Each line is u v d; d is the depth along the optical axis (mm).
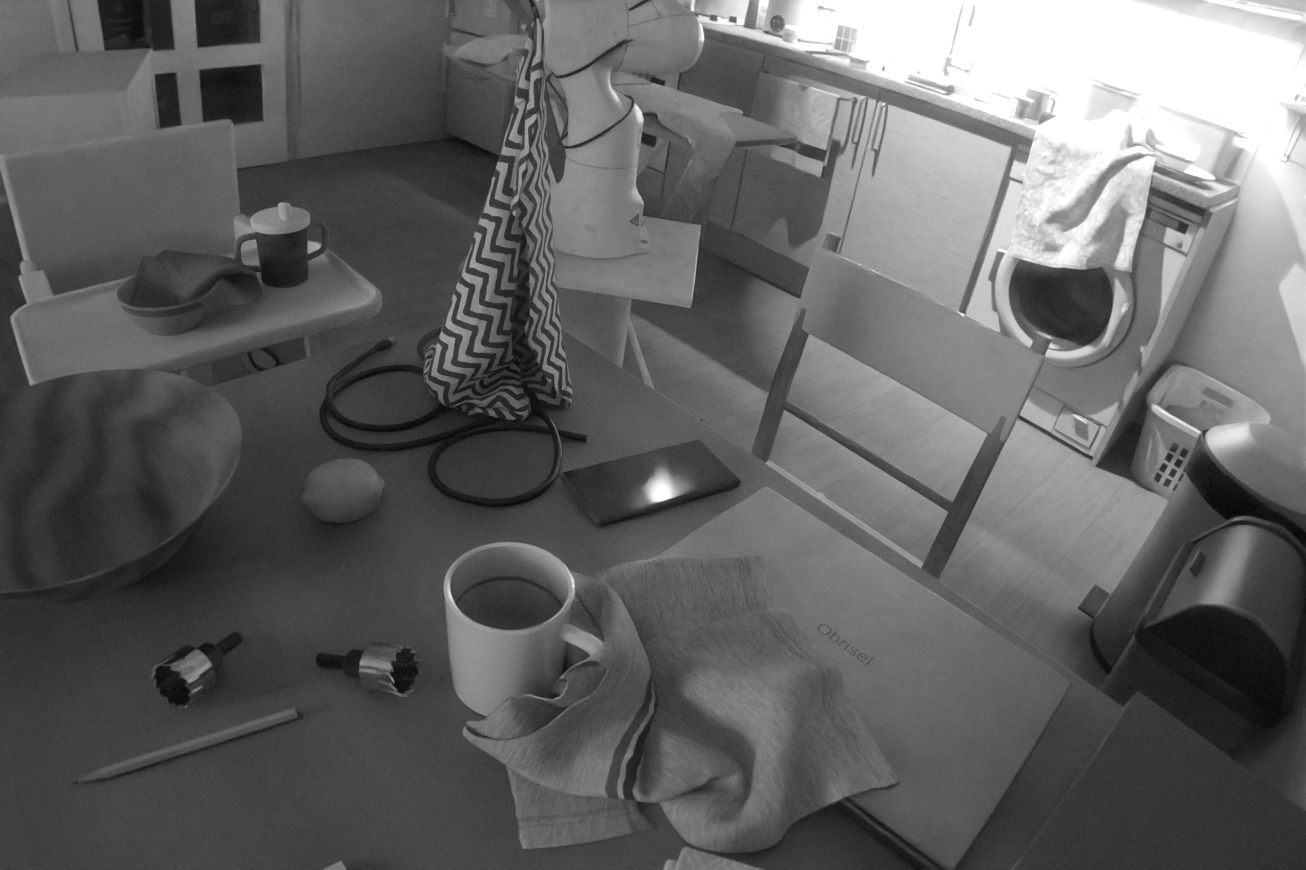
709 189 1471
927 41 2813
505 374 841
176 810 421
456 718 516
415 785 469
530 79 661
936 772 498
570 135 1149
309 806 443
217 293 841
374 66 3813
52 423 615
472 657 484
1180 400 2496
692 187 1465
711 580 623
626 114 1113
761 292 3045
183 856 399
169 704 472
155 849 398
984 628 617
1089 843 433
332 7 3486
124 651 507
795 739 488
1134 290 2099
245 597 570
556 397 841
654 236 1332
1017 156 2217
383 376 848
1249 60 2043
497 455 761
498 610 560
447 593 483
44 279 909
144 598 549
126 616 532
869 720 530
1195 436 2070
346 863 418
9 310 1226
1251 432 1337
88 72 1954
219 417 627
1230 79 2100
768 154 2780
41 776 418
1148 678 1122
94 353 790
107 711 465
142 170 1034
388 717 507
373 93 3893
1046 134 2093
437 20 3907
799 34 2830
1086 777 475
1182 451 2154
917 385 1079
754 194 2983
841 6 3016
